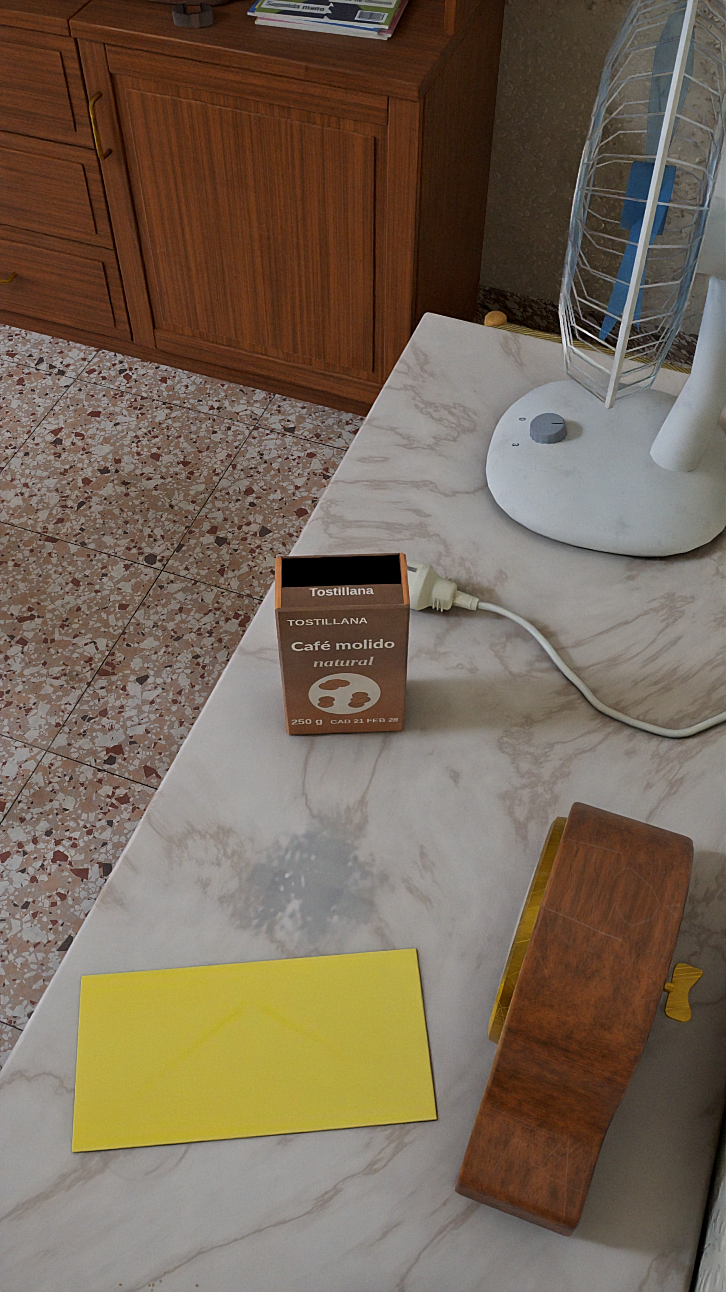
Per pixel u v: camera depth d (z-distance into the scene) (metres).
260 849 0.812
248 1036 0.730
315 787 0.843
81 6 1.816
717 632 0.930
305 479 2.188
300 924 0.778
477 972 0.758
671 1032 0.734
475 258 2.330
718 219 0.782
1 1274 0.649
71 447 2.240
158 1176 0.682
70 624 1.976
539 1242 0.660
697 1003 0.746
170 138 1.902
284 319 2.111
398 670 0.809
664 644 0.922
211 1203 0.673
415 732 0.872
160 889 0.794
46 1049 0.727
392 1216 0.669
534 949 0.589
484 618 0.938
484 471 1.040
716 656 0.915
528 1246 0.659
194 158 1.915
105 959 0.763
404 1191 0.677
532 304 2.420
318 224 1.927
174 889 0.794
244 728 0.873
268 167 1.877
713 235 0.789
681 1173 0.683
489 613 0.941
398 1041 0.729
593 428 1.022
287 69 1.718
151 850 0.812
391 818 0.827
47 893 1.676
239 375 2.330
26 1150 0.690
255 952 0.766
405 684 0.825
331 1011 0.740
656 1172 0.683
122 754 1.819
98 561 2.062
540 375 1.120
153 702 1.879
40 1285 0.646
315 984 0.751
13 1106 0.706
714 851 0.812
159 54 1.789
